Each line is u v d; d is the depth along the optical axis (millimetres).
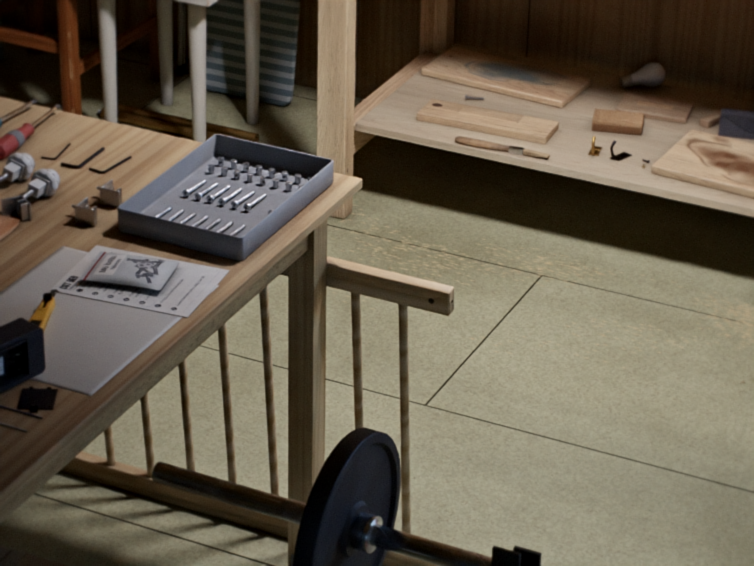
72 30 5186
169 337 3013
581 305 4641
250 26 5279
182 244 3239
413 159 5252
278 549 3853
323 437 3665
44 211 3338
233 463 3852
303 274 3484
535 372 4397
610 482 4056
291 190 3406
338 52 4780
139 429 4185
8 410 2841
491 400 4301
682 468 4102
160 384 4330
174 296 3111
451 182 5147
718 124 4932
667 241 4905
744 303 4662
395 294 3483
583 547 3875
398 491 2583
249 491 2535
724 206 4591
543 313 4608
